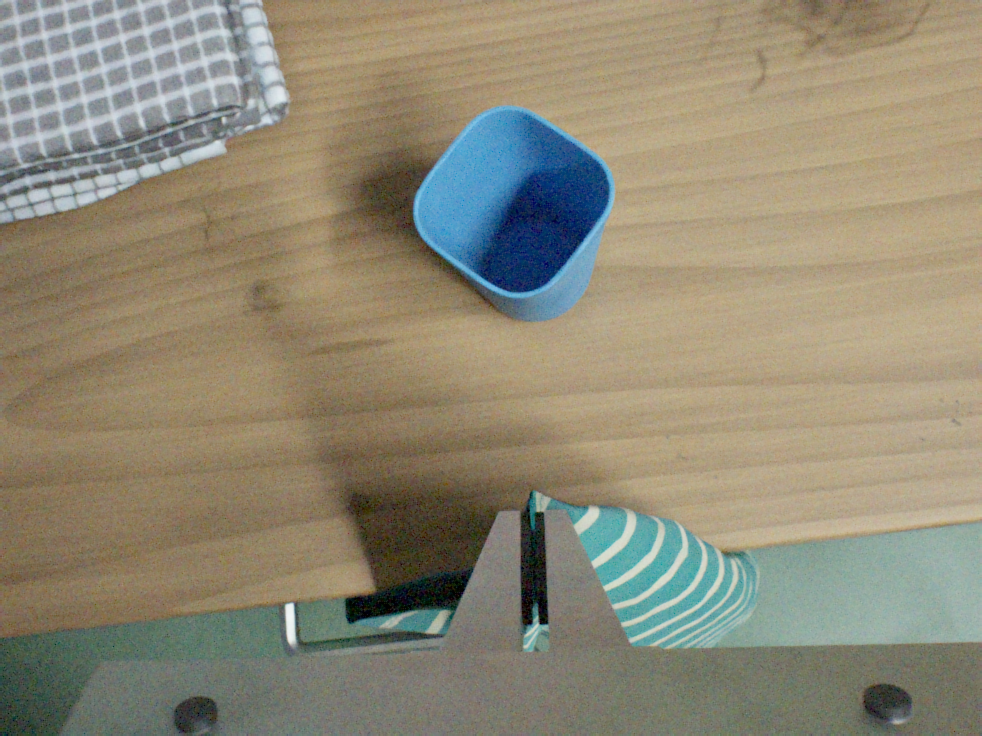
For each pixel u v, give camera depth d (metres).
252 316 0.548
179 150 0.541
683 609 0.419
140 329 0.557
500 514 0.257
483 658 0.175
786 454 0.495
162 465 0.538
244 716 0.166
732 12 0.547
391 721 0.162
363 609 0.595
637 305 0.521
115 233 0.572
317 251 0.552
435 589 0.517
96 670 0.179
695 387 0.508
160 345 0.553
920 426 0.489
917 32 0.530
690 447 0.502
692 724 0.157
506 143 0.471
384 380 0.531
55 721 1.399
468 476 0.514
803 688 0.163
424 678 0.171
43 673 1.416
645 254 0.526
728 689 0.164
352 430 0.528
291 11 0.587
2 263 0.578
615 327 0.520
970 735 0.151
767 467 0.494
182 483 0.535
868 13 0.536
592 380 0.516
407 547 0.511
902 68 0.527
